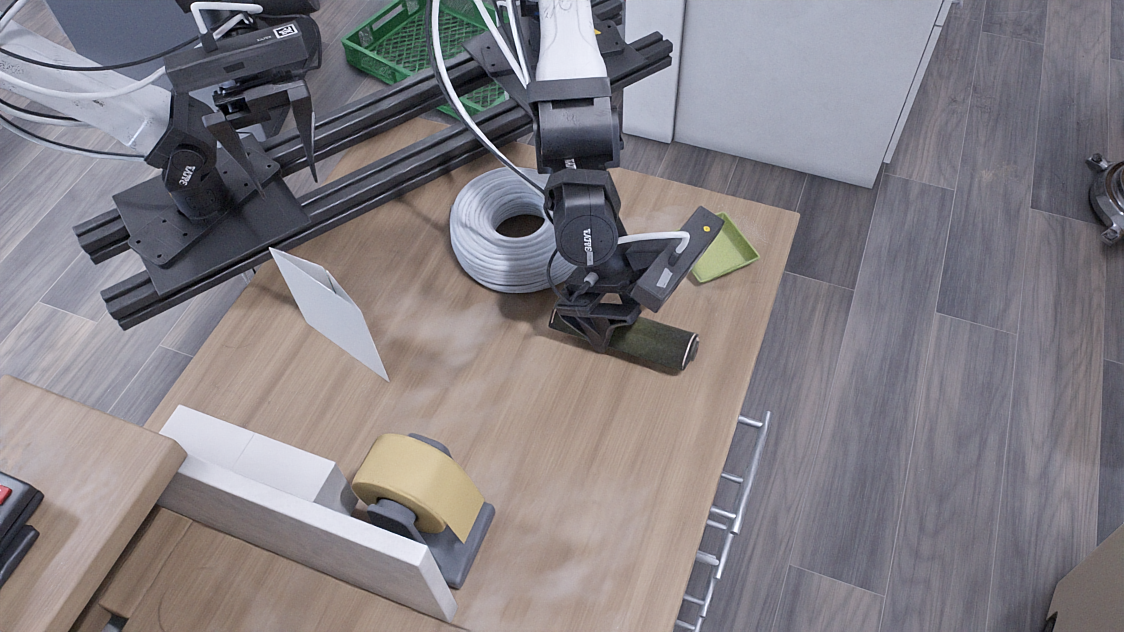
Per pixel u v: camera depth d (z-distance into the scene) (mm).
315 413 925
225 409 931
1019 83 2536
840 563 1719
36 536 633
